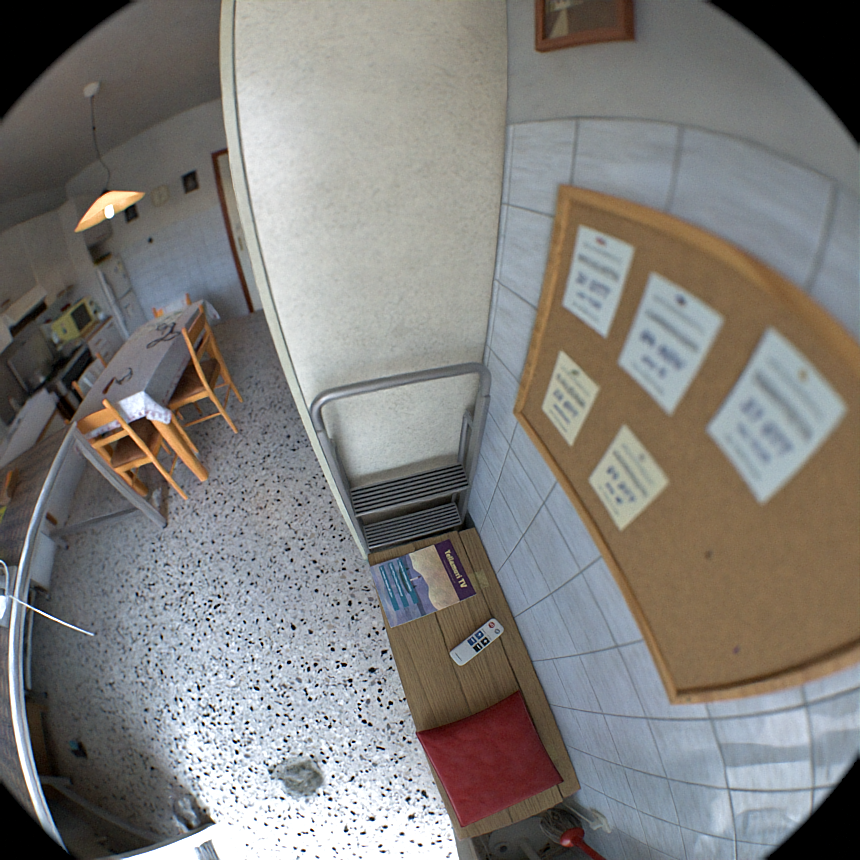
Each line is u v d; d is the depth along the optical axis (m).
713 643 0.179
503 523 0.762
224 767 0.648
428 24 0.128
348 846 0.470
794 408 0.103
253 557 1.359
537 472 0.547
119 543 1.313
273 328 0.479
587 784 0.393
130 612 1.051
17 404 0.994
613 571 0.348
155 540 1.363
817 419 0.084
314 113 0.230
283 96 0.192
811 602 0.078
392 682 1.015
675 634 0.237
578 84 0.144
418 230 0.422
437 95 0.242
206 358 2.659
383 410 0.705
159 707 0.759
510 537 0.733
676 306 0.191
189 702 0.826
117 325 2.139
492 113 0.273
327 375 0.589
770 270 0.089
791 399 0.105
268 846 0.391
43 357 1.304
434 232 0.430
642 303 0.227
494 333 0.577
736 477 0.169
